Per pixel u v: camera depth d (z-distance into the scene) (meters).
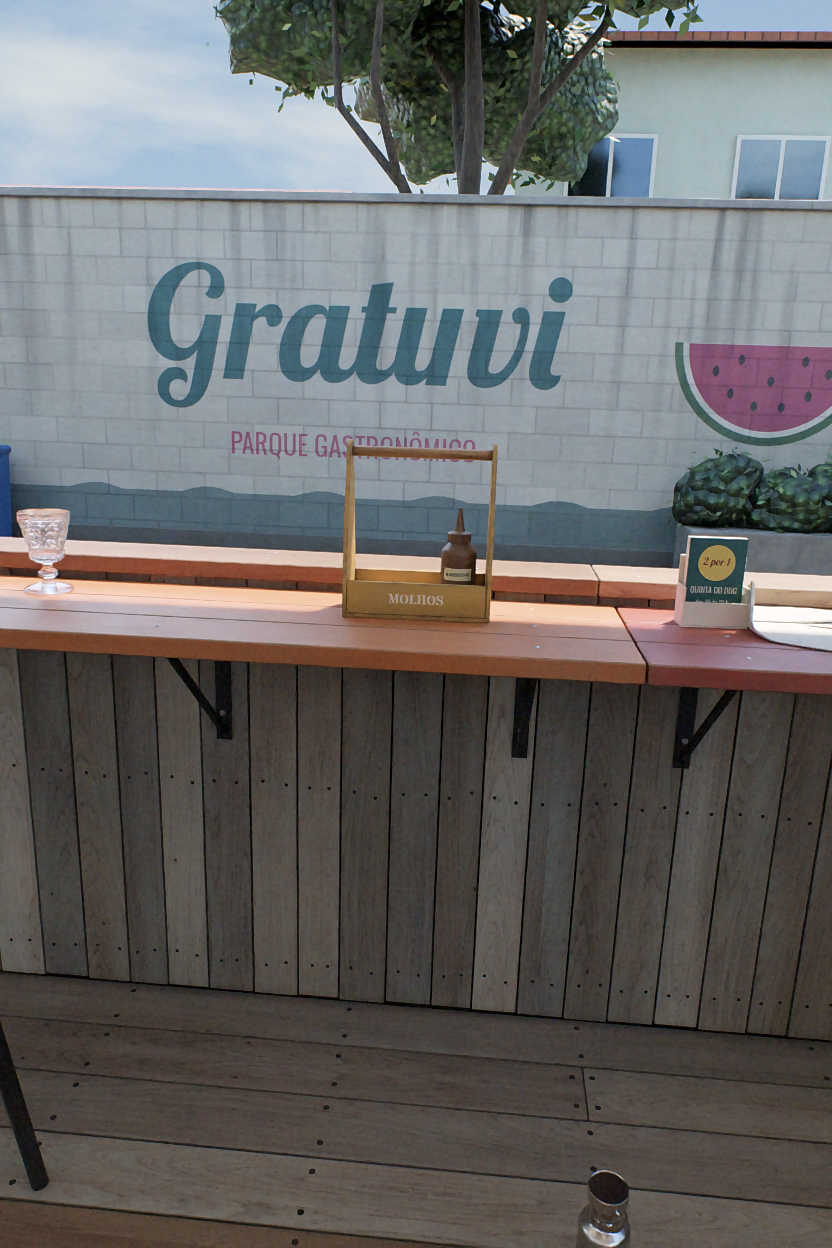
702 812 1.772
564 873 1.829
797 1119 1.675
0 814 1.908
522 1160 1.563
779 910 1.811
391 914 1.890
